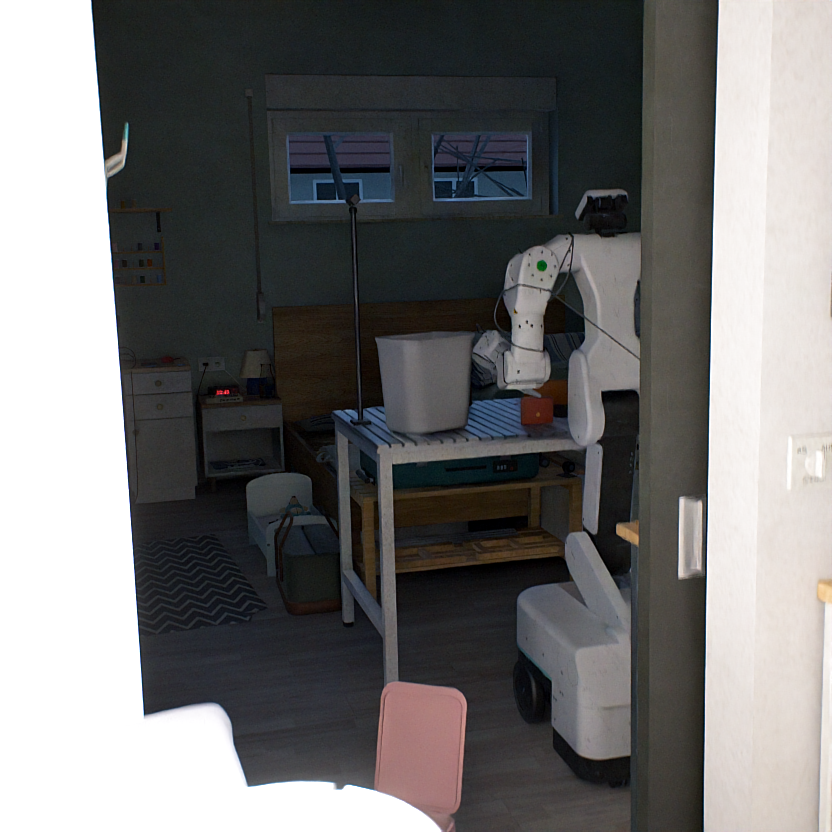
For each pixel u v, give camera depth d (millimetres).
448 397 3461
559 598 3187
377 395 6784
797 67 1525
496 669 3653
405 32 6528
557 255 2967
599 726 2775
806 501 1638
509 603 4295
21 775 218
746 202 1592
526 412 3577
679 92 1667
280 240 6524
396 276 6740
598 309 3006
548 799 2817
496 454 3428
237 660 3792
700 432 1766
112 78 6148
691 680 1833
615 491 3098
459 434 3471
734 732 1728
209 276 6449
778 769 1698
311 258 6588
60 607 1377
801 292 1581
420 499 4800
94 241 1321
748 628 1666
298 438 5928
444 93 6669
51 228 1306
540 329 2969
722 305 1673
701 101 1679
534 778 2925
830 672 1643
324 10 6389
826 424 1626
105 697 1409
